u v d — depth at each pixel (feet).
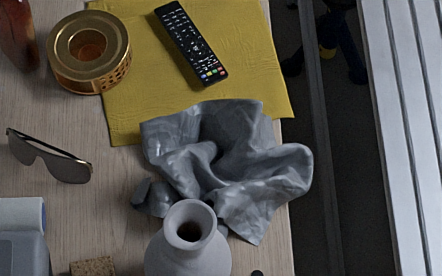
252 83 5.115
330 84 8.567
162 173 4.569
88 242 4.648
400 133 5.177
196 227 4.166
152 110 5.010
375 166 8.197
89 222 4.698
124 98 5.026
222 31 5.266
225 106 4.815
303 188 4.712
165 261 4.205
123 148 4.900
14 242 3.998
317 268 7.733
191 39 5.158
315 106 7.621
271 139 4.931
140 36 5.226
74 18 5.068
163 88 5.076
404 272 4.797
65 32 5.040
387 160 5.095
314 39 7.926
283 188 4.681
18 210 4.503
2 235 4.011
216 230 4.358
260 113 4.692
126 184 4.805
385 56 5.411
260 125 4.812
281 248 4.680
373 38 5.466
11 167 4.819
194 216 4.110
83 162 4.650
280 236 4.710
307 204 8.000
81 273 4.470
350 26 8.880
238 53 5.202
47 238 4.647
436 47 5.459
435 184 5.040
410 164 5.135
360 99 8.508
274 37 8.779
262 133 4.838
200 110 4.904
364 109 8.461
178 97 5.054
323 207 7.213
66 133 4.926
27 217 4.498
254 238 4.684
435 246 4.871
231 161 4.725
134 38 5.218
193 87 5.087
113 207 4.742
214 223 4.027
